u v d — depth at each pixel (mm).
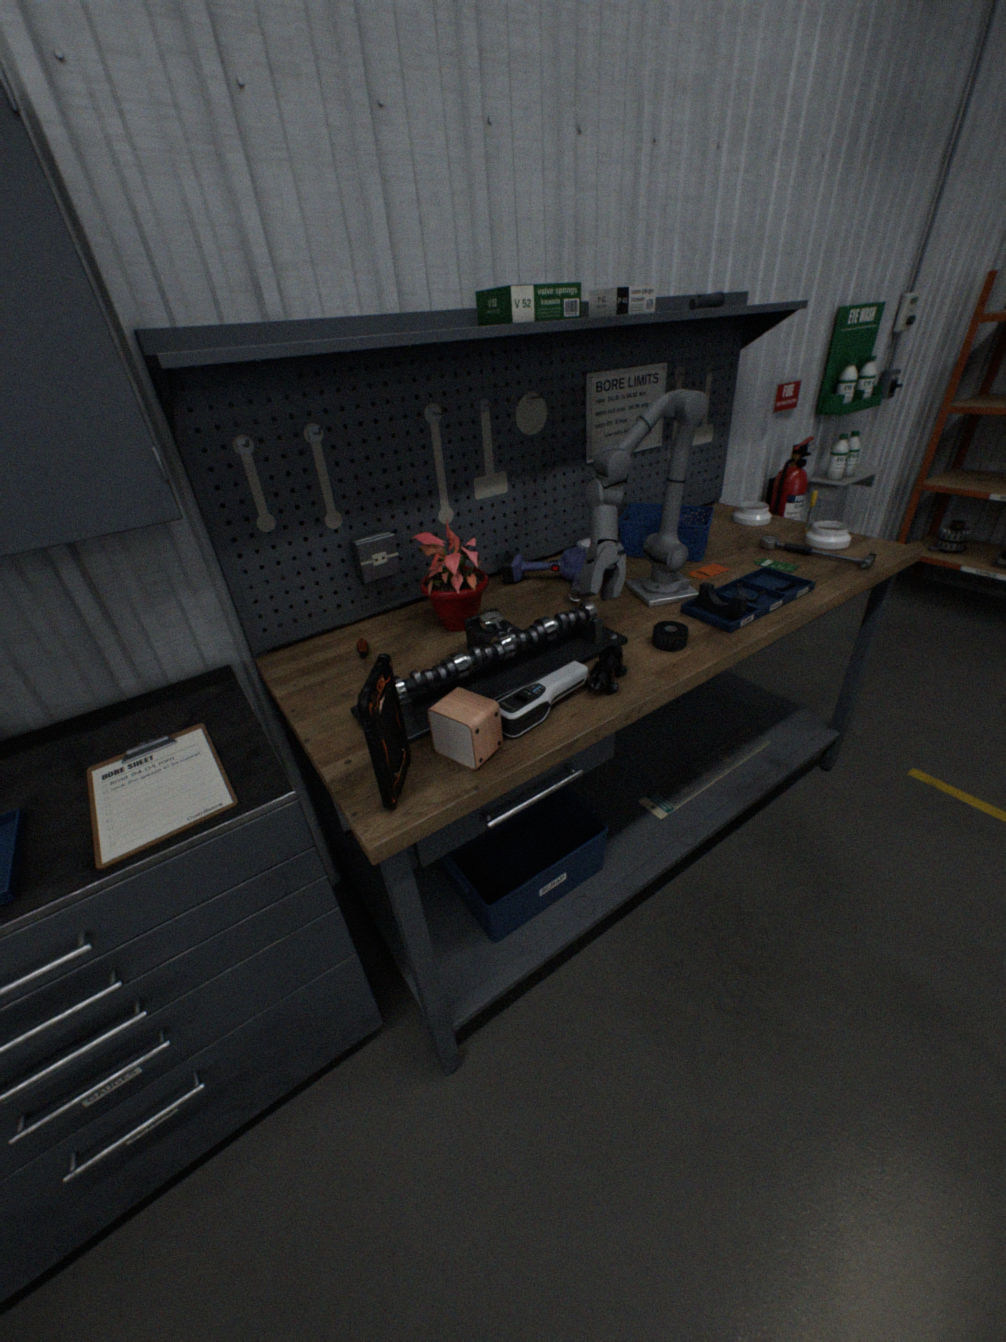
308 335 1127
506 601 1520
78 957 799
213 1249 1120
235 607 1272
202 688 1248
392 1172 1193
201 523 1183
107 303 972
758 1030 1371
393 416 1294
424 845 941
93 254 932
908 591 3329
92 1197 1050
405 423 1317
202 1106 1121
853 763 2132
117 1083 976
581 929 1425
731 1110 1240
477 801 920
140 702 1217
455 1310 1026
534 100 1236
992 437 2979
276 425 1161
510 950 1391
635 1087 1289
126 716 1173
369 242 1165
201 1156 1244
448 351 1306
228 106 955
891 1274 1030
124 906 848
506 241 1326
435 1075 1339
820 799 1991
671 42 1364
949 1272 1028
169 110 927
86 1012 884
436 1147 1222
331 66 1025
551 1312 1016
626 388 1650
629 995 1465
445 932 1446
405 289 1245
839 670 2673
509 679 1158
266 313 1102
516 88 1212
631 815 1740
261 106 990
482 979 1333
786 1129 1207
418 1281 1059
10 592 1059
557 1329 1000
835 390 2328
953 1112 1217
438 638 1367
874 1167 1149
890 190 2038
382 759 826
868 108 1819
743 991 1451
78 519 822
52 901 786
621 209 1469
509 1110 1269
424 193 1190
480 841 1659
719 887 1719
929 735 2235
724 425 1982
